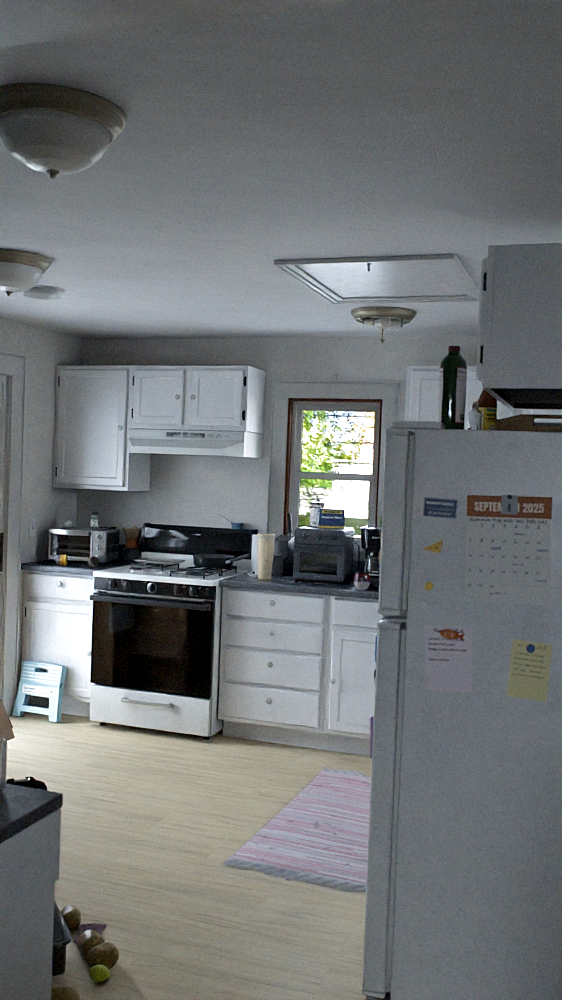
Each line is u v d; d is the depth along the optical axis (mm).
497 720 2474
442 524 2509
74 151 2143
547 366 2412
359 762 5029
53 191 2854
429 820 2536
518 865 2465
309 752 5173
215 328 5548
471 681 2493
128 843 3838
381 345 5606
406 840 2556
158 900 3346
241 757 5036
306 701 5159
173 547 5951
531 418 2595
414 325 5148
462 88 1979
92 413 5890
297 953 3017
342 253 3517
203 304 4742
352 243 3357
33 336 5733
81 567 5634
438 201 2801
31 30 1222
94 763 4840
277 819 4143
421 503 2525
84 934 2973
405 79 1945
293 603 5173
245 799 4400
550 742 2434
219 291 4374
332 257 3589
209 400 5631
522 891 2463
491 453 2465
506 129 2202
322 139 2316
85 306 4943
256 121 2213
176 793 4445
